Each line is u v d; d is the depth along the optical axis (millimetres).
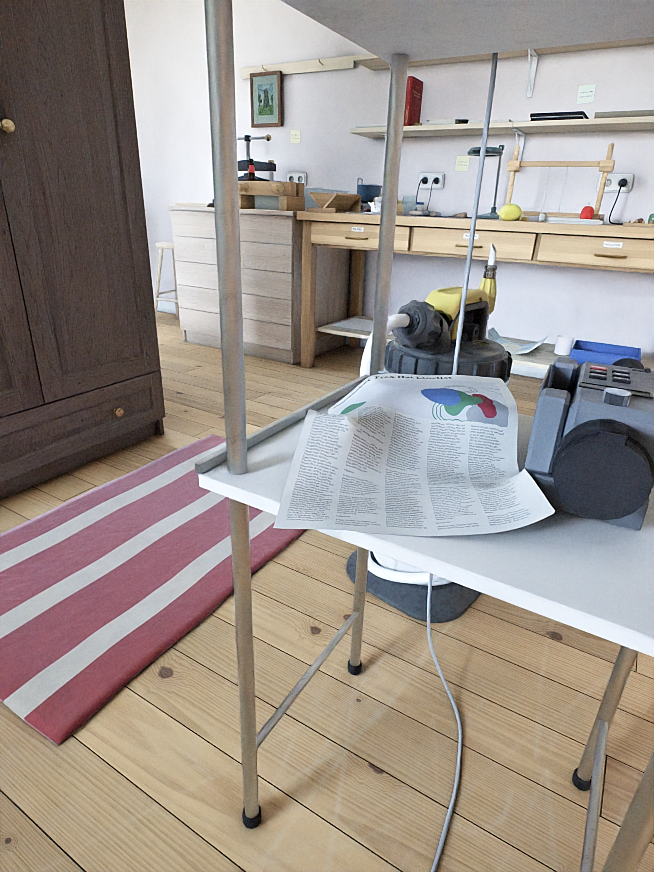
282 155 3457
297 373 2986
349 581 1338
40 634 1130
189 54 3560
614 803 854
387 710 998
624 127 2412
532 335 3028
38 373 1601
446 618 1217
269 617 1211
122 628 1152
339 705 1004
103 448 1926
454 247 2414
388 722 974
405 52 637
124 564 1358
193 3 3421
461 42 591
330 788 860
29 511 1581
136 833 788
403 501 513
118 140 1647
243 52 3357
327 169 3329
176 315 4227
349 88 3092
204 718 968
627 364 593
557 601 389
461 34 565
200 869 749
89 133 1559
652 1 460
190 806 826
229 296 476
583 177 2648
